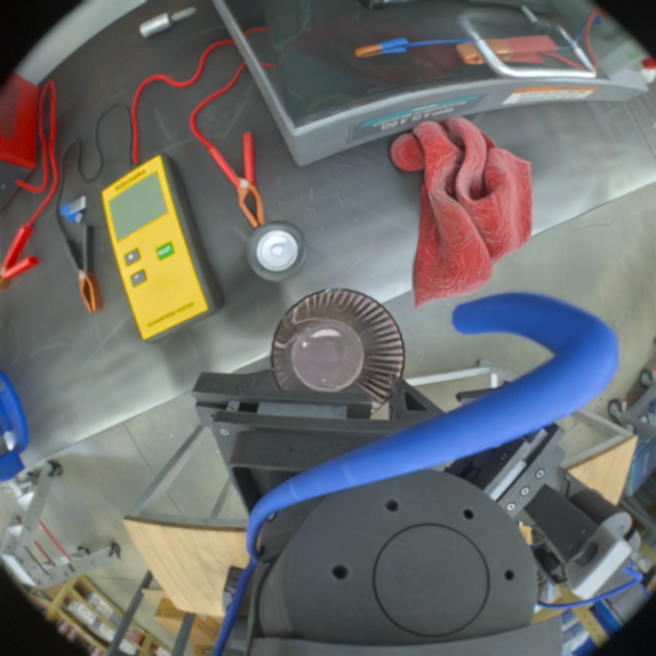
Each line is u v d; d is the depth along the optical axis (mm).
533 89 271
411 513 60
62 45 242
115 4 238
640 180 363
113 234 302
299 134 251
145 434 1296
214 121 333
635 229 1288
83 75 298
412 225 360
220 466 1327
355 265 362
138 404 370
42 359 355
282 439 135
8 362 351
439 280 354
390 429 137
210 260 354
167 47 308
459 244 330
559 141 352
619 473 469
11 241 327
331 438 136
